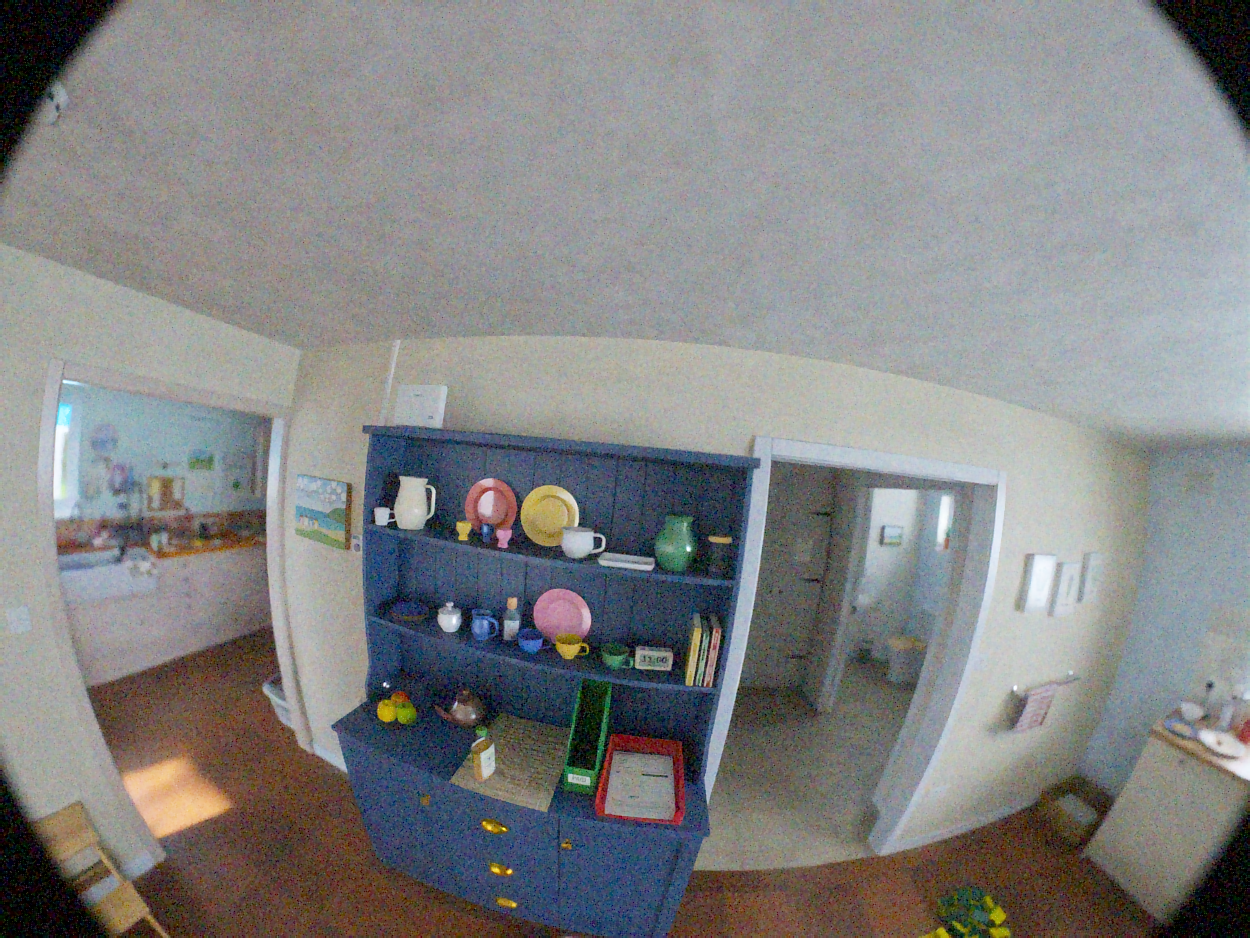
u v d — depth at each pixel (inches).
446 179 17.93
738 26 7.80
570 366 47.90
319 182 15.31
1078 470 39.28
